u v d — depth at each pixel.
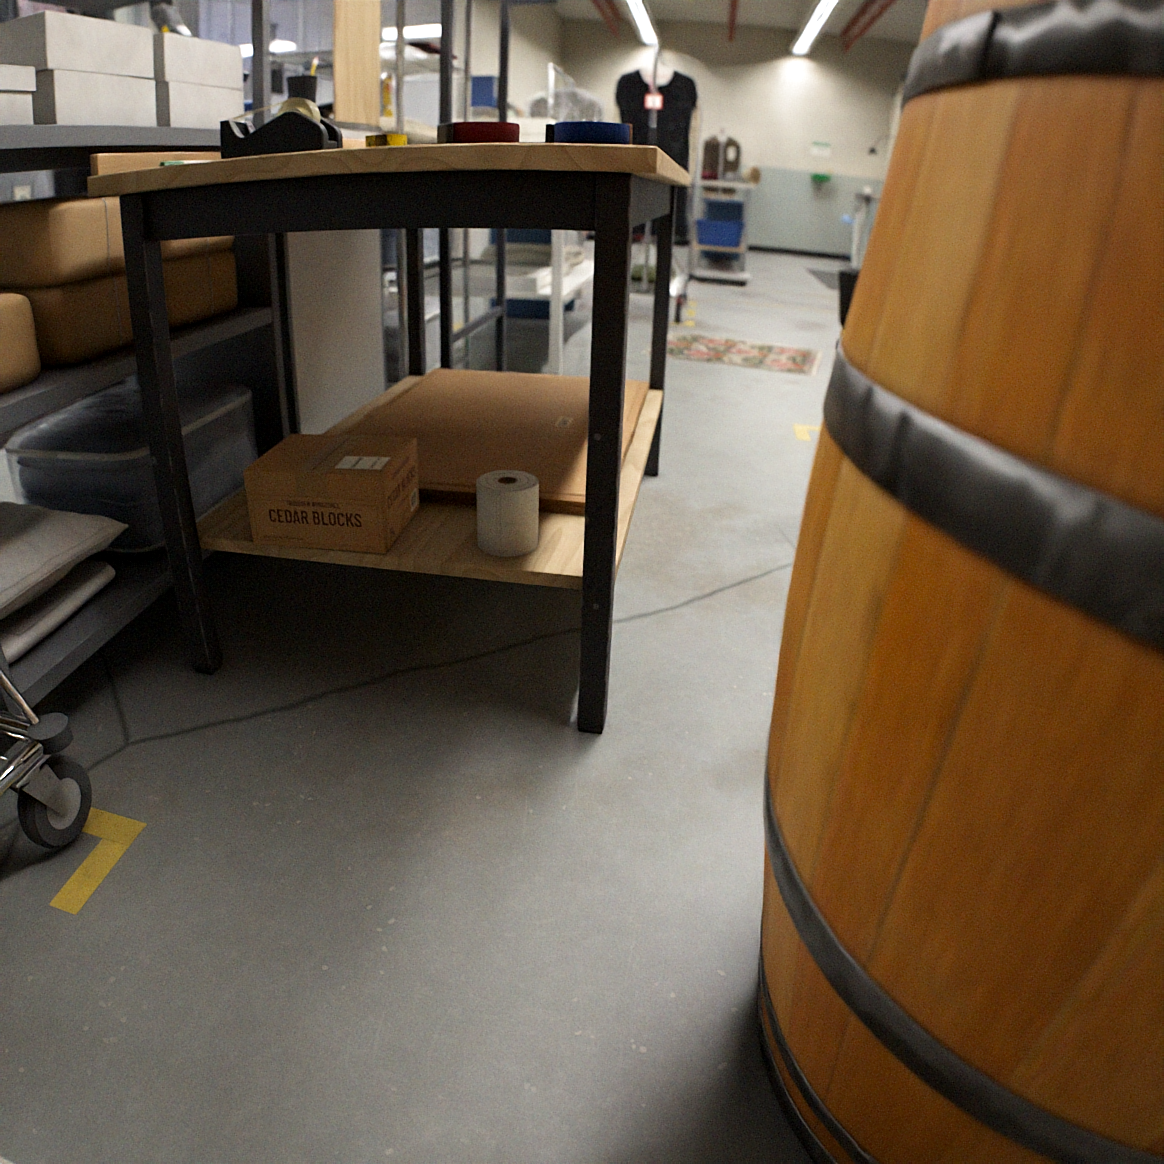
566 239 4.255
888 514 0.390
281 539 1.160
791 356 3.774
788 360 3.680
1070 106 0.264
